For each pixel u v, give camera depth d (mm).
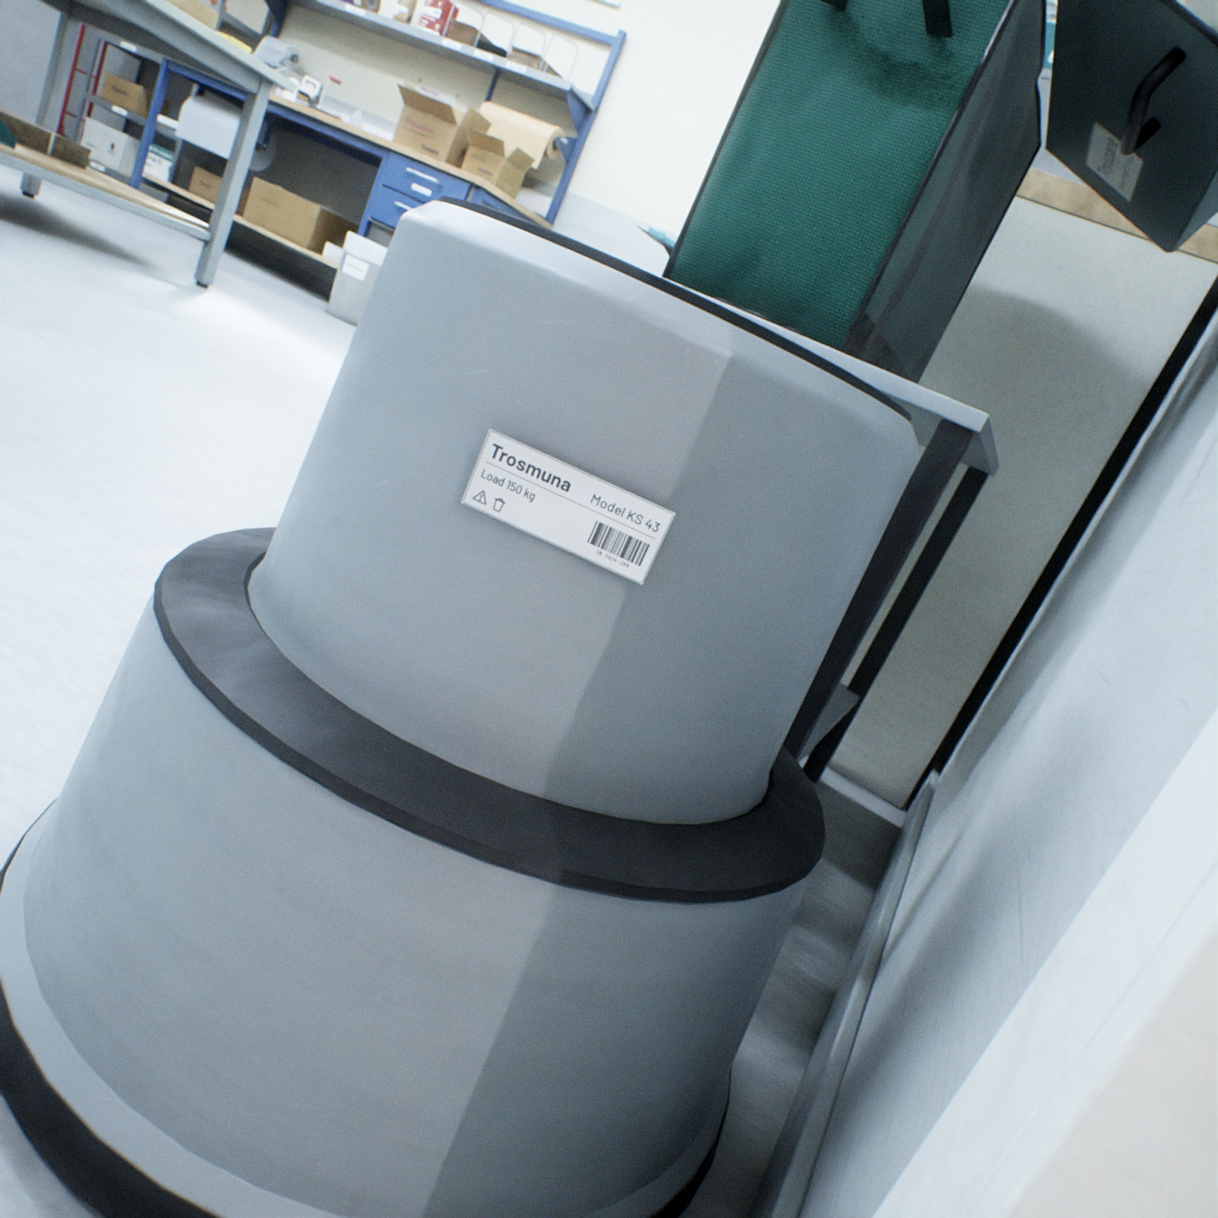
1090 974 188
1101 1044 162
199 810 353
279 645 395
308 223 5042
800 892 444
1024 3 704
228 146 5265
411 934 337
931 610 1213
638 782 384
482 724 364
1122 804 287
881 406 378
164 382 1725
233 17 5565
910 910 681
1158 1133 153
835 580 402
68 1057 374
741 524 355
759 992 464
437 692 363
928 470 680
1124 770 308
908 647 1228
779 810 466
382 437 369
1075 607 750
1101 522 976
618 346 330
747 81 743
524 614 353
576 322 331
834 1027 607
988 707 1061
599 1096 380
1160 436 870
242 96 5060
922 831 983
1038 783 455
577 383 335
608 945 354
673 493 344
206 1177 354
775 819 454
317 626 385
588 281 331
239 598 422
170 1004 356
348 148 5549
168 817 360
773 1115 584
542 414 339
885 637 1145
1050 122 951
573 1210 399
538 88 5008
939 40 688
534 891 339
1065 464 1135
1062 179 1107
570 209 5104
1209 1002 148
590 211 5058
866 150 708
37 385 1364
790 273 739
